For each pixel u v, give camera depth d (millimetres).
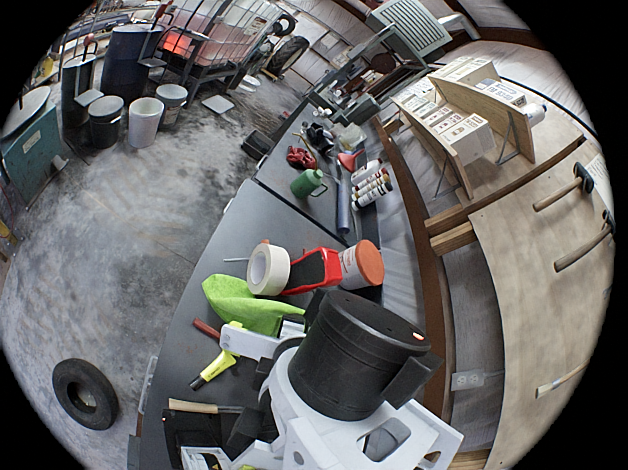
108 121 731
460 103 628
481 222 449
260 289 393
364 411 54
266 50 2390
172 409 218
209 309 375
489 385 276
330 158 1095
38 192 402
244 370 359
